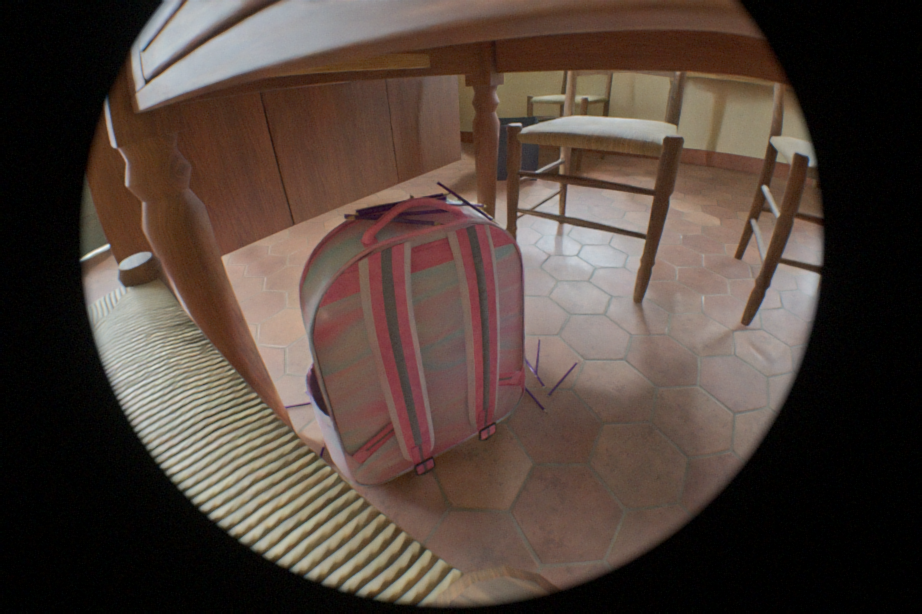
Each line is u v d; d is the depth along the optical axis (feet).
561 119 3.393
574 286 3.184
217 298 1.330
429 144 3.180
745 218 4.318
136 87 0.777
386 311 1.144
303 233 4.730
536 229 4.392
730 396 1.900
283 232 4.809
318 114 2.165
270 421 0.507
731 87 5.956
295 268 3.818
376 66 1.219
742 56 1.682
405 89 2.760
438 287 1.305
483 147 2.998
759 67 1.641
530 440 1.834
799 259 3.228
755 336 2.333
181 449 0.413
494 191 3.238
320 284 1.109
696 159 6.907
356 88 2.361
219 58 0.376
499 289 1.487
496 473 1.674
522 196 5.599
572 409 1.995
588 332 2.605
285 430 0.496
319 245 1.282
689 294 2.919
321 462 0.449
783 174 5.876
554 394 2.110
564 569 1.201
